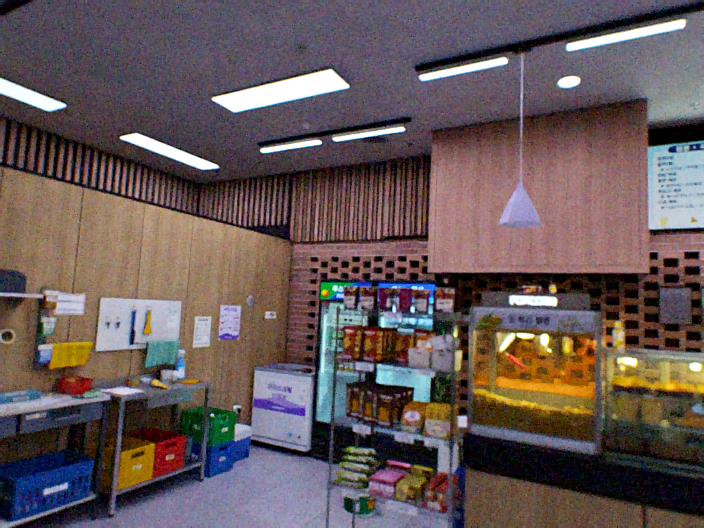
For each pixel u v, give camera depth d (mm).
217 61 3348
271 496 3807
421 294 2800
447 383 4636
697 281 3891
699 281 3884
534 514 2341
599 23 2714
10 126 4674
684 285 3932
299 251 5885
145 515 3365
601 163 3701
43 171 4958
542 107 3830
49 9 2832
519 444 2425
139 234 3996
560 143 3865
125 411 3876
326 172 5737
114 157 5677
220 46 3150
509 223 2946
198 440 4246
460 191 4233
